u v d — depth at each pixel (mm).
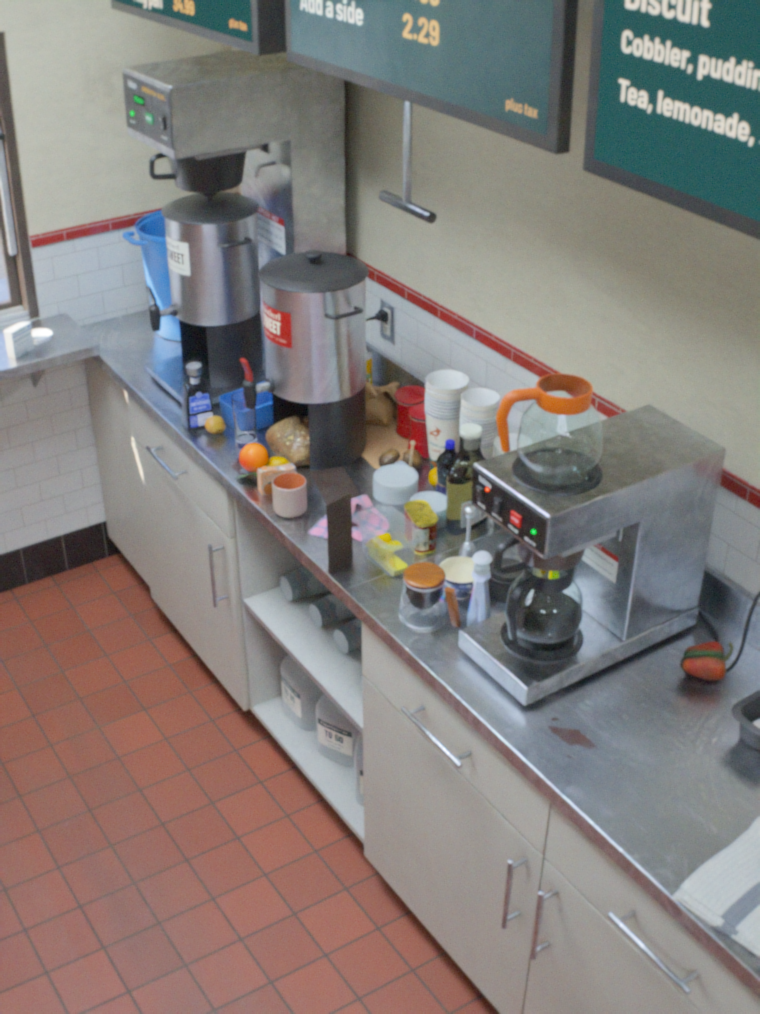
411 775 2605
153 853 3114
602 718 2242
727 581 2442
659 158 1566
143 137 3026
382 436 3157
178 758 3420
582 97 2410
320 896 2999
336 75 2225
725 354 2295
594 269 2548
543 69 1735
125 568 4219
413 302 3186
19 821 3198
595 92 1630
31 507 4012
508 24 1768
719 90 1439
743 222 1478
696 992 1908
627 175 1630
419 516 2687
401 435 3141
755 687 2312
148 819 3217
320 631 3114
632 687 2317
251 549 3166
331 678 2956
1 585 4076
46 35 3309
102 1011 2690
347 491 2909
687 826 2007
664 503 2208
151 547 3741
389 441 3135
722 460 2251
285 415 3158
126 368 3517
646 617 2355
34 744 3458
